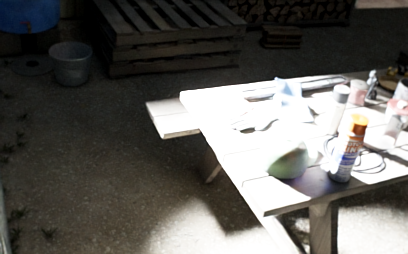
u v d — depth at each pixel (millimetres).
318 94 2131
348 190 1601
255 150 1714
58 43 3358
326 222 1658
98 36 3741
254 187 1544
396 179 1703
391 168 1727
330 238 1648
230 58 3829
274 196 1520
